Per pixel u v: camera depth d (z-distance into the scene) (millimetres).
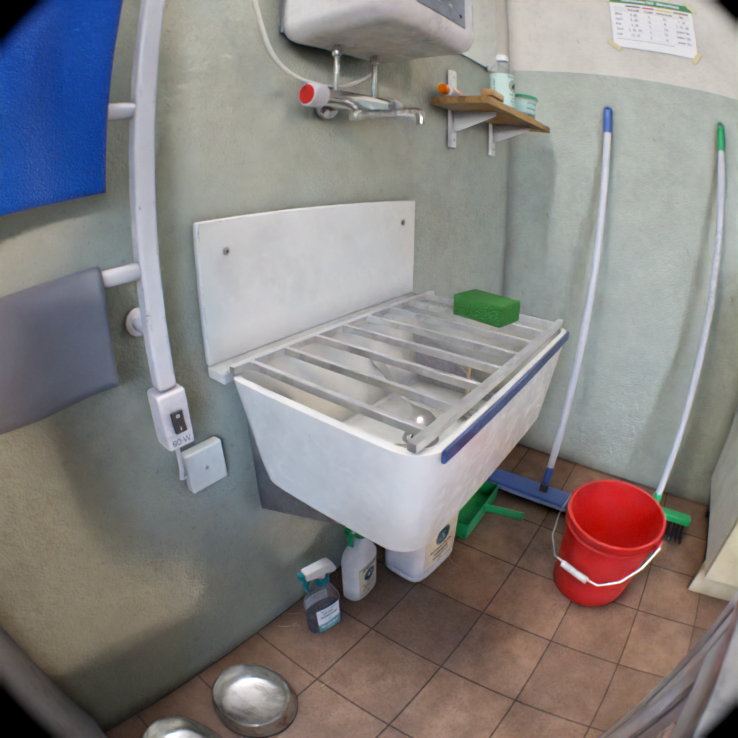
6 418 357
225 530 790
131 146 421
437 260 1165
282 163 689
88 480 537
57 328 395
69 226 440
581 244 1347
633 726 264
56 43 273
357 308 922
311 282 798
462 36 587
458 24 562
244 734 648
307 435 569
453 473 539
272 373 626
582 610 965
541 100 1245
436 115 995
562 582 1022
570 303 1439
